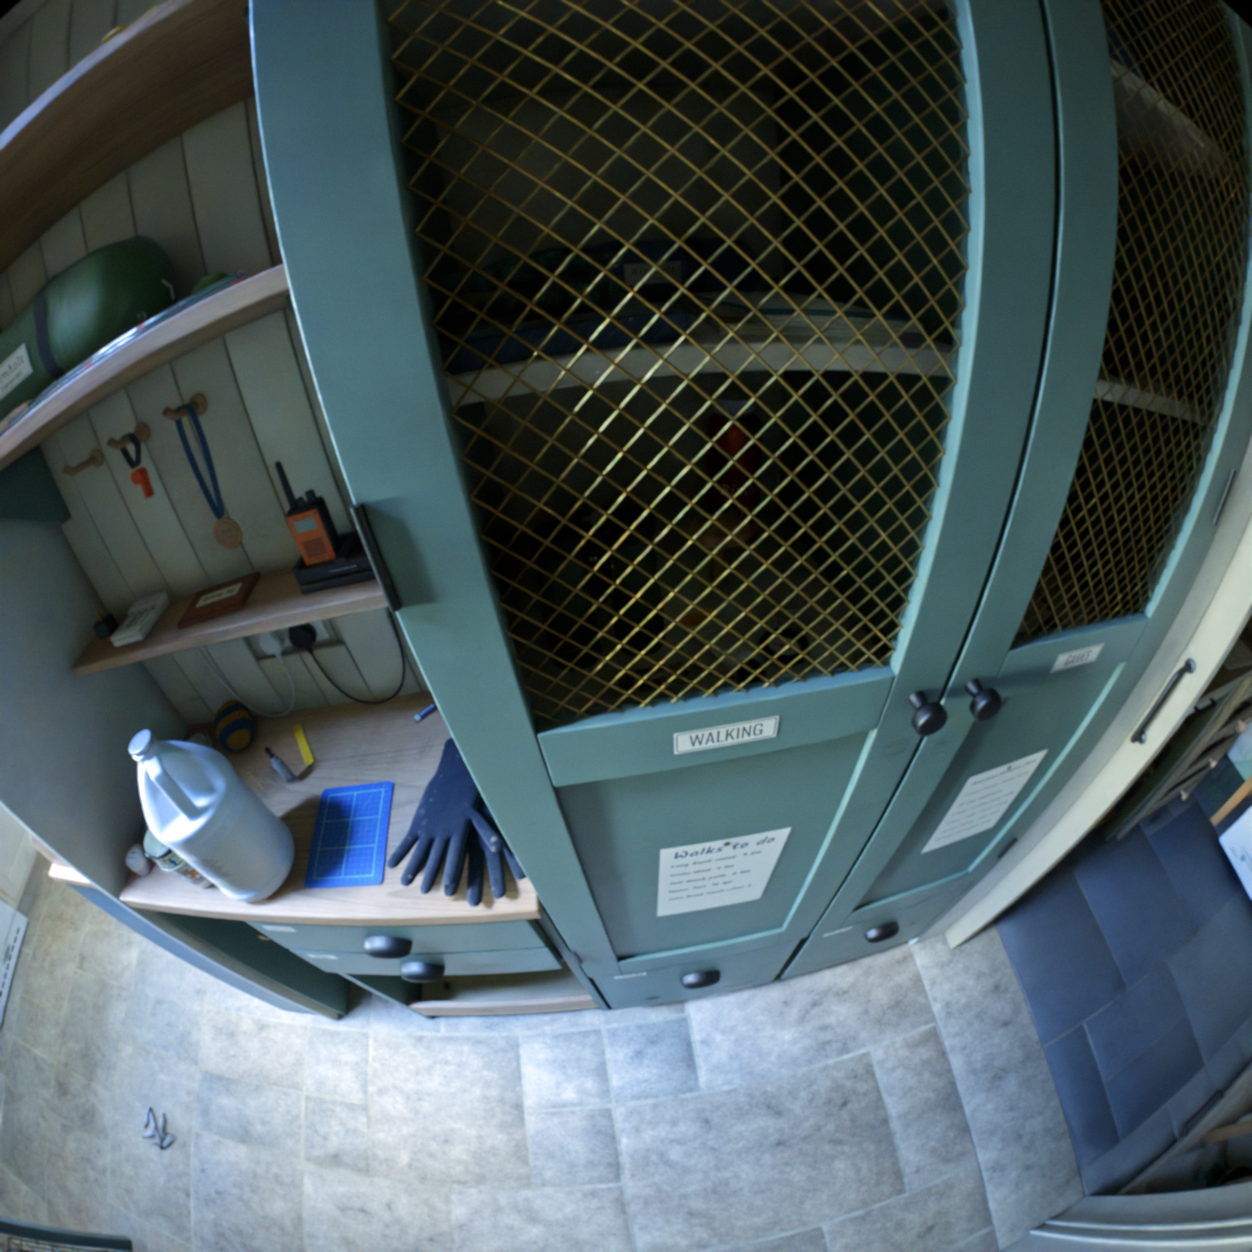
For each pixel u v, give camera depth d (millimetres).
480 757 399
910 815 583
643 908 661
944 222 251
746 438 586
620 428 662
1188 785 1144
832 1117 901
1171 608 407
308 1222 661
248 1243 547
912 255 302
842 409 499
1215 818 1136
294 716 899
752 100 376
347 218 159
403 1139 909
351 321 192
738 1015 1154
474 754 396
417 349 208
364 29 94
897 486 433
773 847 586
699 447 691
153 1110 792
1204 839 1121
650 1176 846
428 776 779
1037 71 98
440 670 337
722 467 617
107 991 1072
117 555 627
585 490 716
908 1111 863
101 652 603
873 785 512
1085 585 573
